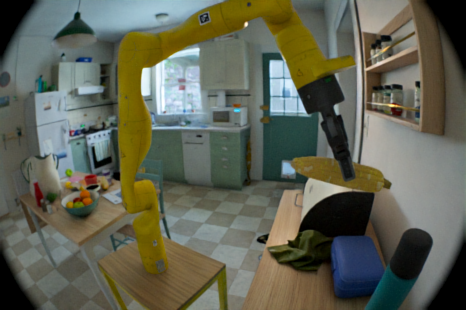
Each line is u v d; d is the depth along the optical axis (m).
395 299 0.246
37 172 1.116
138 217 0.672
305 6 2.691
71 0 1.662
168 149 3.477
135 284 0.613
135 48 0.412
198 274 0.693
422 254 0.220
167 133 3.413
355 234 0.669
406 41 0.447
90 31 0.995
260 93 3.364
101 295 1.258
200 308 1.291
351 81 1.872
